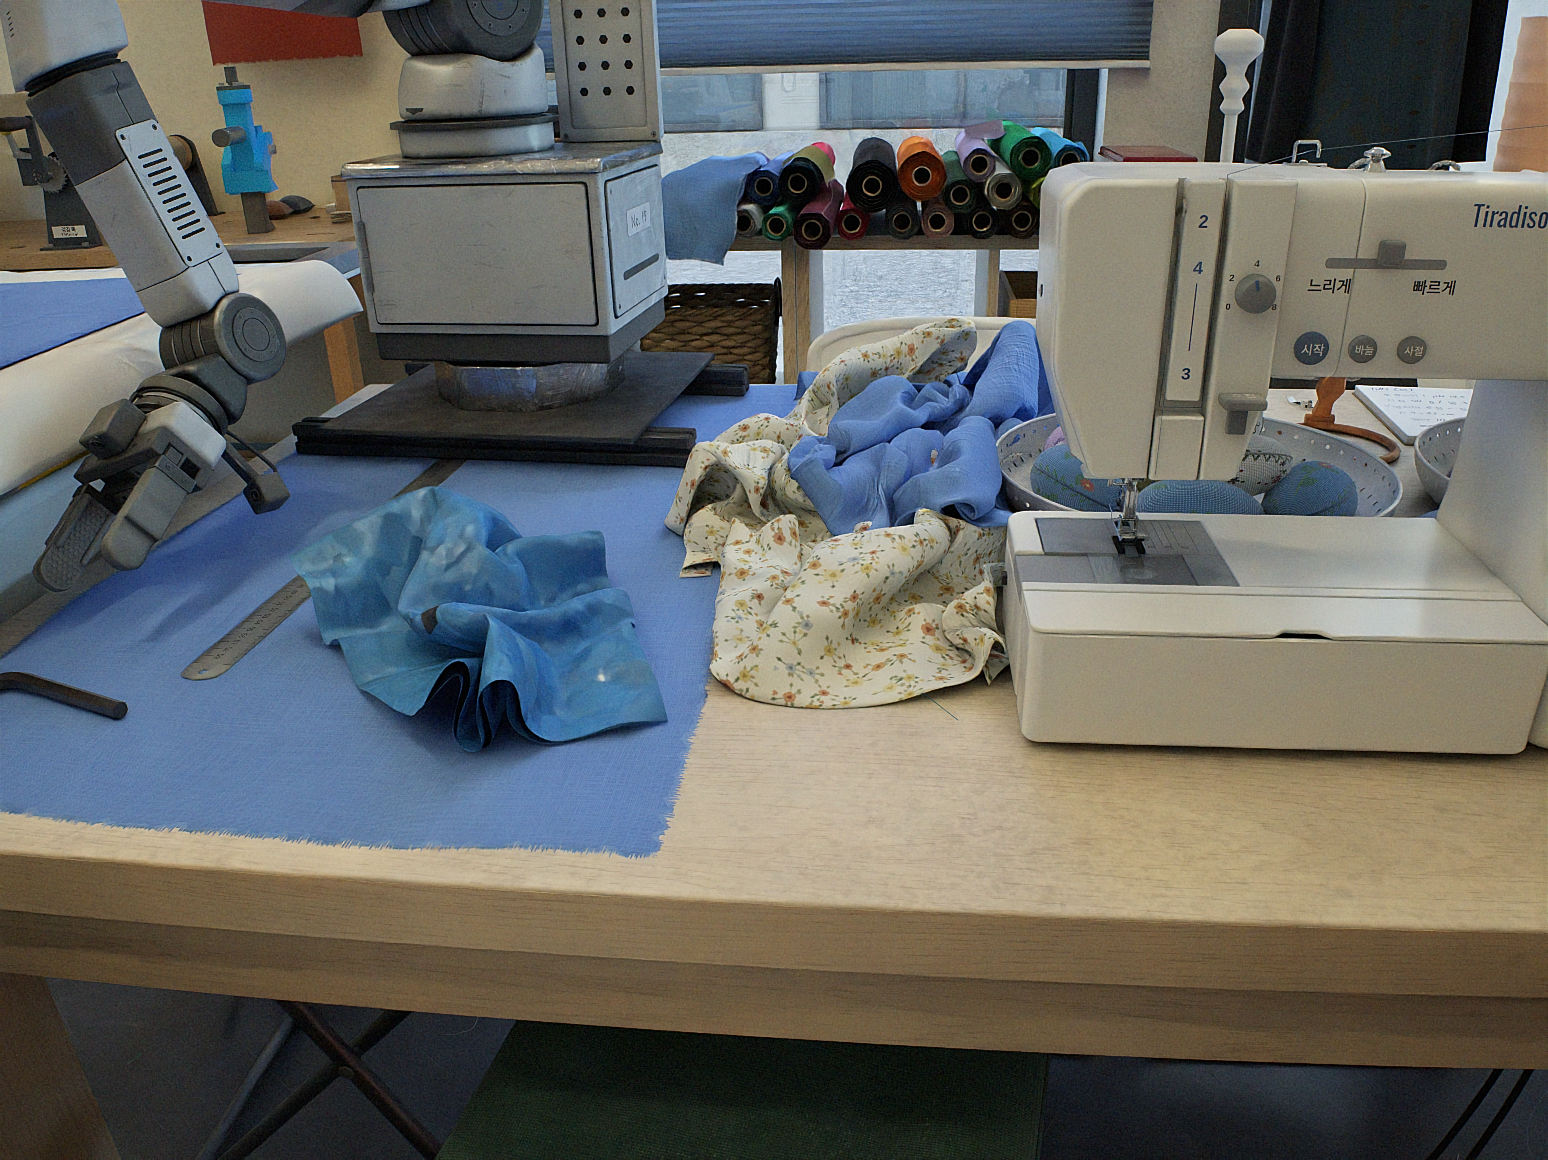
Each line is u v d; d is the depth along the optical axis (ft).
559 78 3.813
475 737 2.125
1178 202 1.826
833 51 7.859
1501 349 1.849
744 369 4.191
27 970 2.088
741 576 2.613
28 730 2.196
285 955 1.987
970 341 3.718
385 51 8.237
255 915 1.843
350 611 2.515
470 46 3.341
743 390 4.199
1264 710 1.969
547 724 2.148
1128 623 1.955
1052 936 1.686
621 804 1.944
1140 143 7.977
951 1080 2.375
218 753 2.111
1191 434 1.948
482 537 2.500
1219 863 1.761
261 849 1.850
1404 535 2.272
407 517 2.638
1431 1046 1.808
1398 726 1.955
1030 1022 1.868
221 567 2.907
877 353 3.617
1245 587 2.072
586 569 2.656
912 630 2.427
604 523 3.113
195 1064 4.443
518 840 1.859
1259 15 7.957
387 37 8.193
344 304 4.078
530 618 2.373
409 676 2.262
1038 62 7.699
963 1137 2.244
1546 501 1.924
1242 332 1.867
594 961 1.911
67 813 1.943
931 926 1.701
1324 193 1.785
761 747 2.097
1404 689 1.924
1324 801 1.896
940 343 3.660
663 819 1.905
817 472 2.878
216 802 1.968
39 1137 2.379
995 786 1.967
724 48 7.924
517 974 1.943
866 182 7.217
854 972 1.861
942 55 7.770
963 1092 2.340
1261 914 1.653
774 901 1.717
